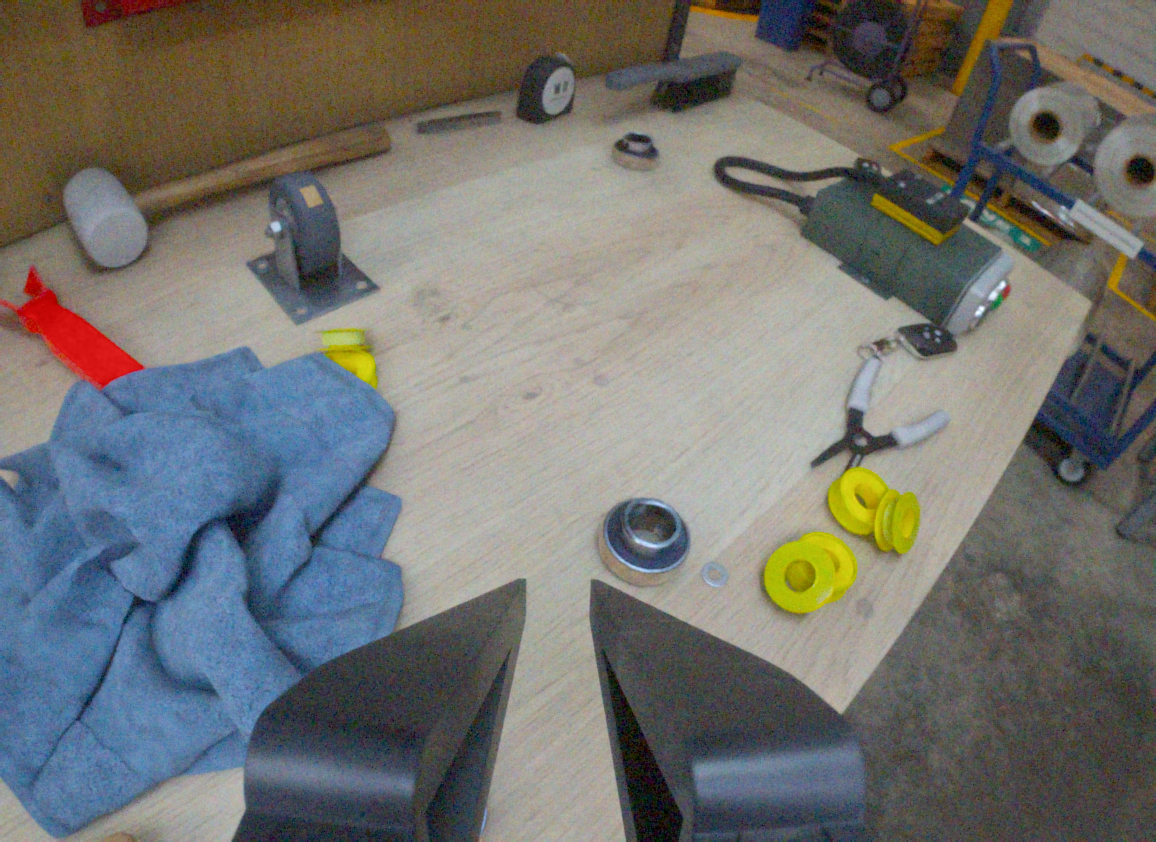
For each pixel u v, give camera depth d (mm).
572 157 703
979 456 480
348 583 331
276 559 311
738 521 408
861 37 3686
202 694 276
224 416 378
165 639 283
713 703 77
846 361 532
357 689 77
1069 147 1446
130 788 243
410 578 352
